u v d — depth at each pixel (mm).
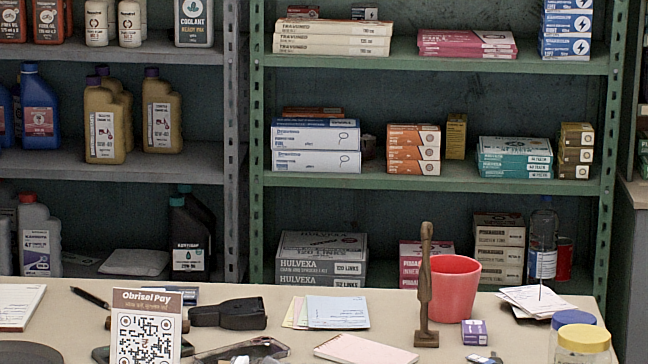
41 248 3833
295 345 2336
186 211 3820
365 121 4011
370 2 3918
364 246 3926
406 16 3923
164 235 4138
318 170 3729
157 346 2127
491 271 3905
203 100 4020
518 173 3704
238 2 3588
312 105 4007
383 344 2346
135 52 3625
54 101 3878
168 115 3861
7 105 3889
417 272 3791
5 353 2281
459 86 3969
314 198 4082
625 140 3805
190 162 3811
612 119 3600
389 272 3996
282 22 3636
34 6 3673
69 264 4018
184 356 2279
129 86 4021
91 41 3680
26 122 3889
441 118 3997
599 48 3780
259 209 3718
